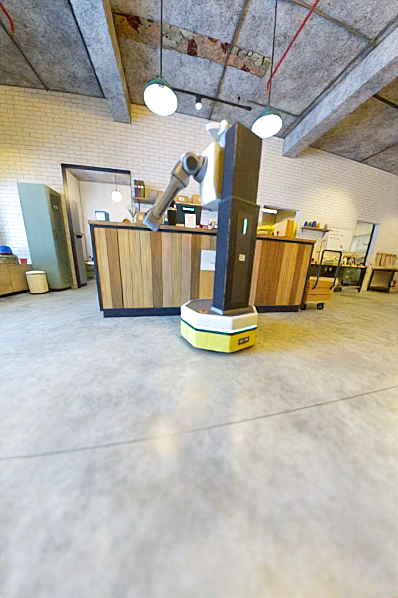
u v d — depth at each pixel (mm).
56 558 261
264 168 3333
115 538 292
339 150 3421
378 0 1257
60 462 409
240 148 756
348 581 245
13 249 2798
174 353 969
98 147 2666
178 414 571
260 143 808
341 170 3694
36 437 465
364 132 2870
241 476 400
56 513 318
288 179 3499
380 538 291
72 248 3006
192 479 391
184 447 465
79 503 336
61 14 1470
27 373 736
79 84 2248
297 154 3245
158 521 318
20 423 502
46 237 2537
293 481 390
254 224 906
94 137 2613
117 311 1555
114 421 533
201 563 268
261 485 382
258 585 246
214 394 668
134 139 2740
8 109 2264
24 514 310
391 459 433
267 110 1496
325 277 4130
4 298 2178
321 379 777
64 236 2863
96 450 444
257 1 1381
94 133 2597
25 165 2514
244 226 867
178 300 1643
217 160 828
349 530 305
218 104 2575
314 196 3735
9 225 2691
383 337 1310
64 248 2882
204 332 943
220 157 831
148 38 1708
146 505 341
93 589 235
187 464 423
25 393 622
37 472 383
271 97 2399
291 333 1333
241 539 298
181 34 1670
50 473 384
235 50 1805
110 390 665
